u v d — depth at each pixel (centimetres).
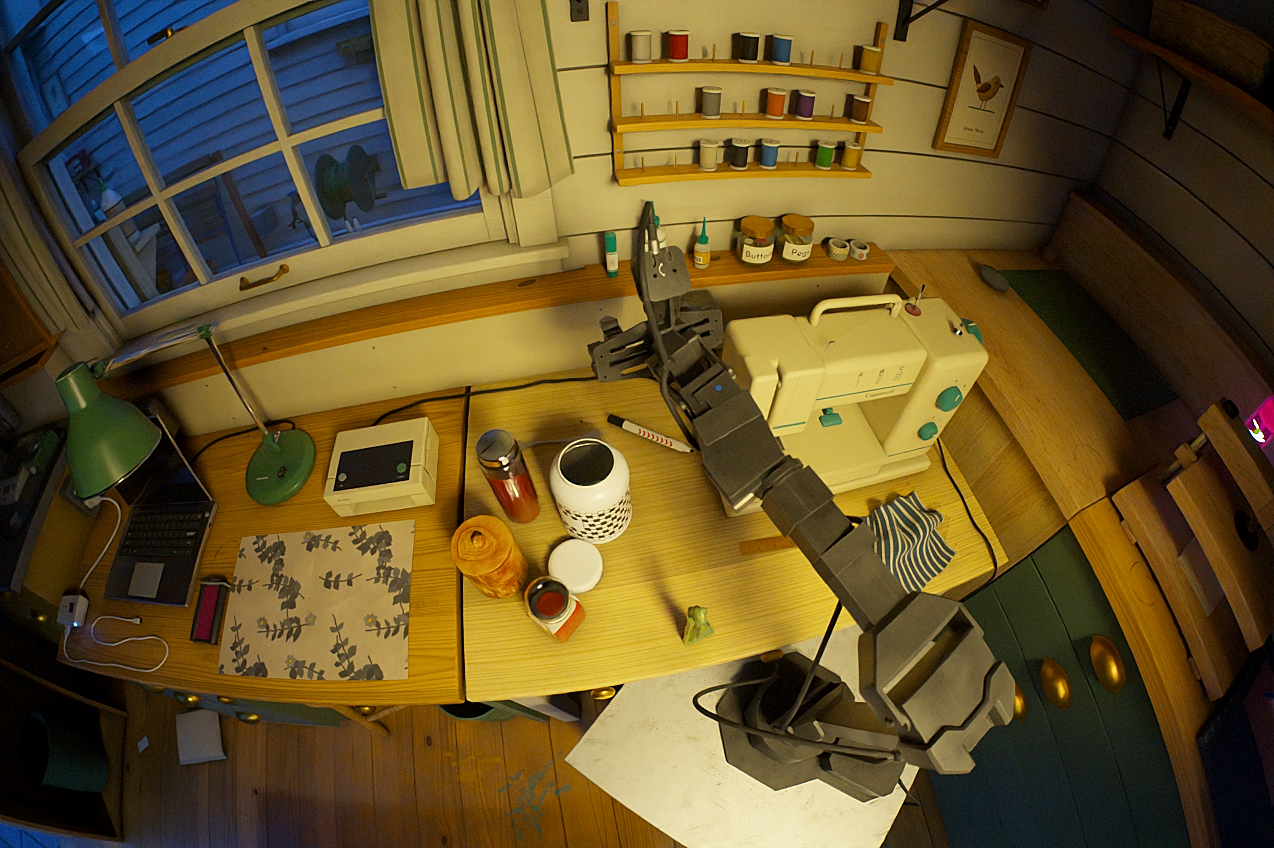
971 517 67.6
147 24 108.8
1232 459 33.0
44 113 99.8
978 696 25.4
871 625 29.7
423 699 52.4
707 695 64.2
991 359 70.0
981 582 74.8
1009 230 92.3
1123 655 41.5
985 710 24.5
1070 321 77.8
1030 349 72.0
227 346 72.8
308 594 60.5
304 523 68.7
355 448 71.1
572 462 69.1
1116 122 68.8
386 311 76.4
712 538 68.4
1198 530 34.7
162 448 59.5
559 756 104.4
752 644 58.0
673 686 65.3
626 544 68.0
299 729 101.1
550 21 51.6
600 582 64.2
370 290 73.2
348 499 66.2
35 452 51.1
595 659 57.1
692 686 65.2
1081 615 50.8
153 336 67.7
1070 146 74.5
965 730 23.9
